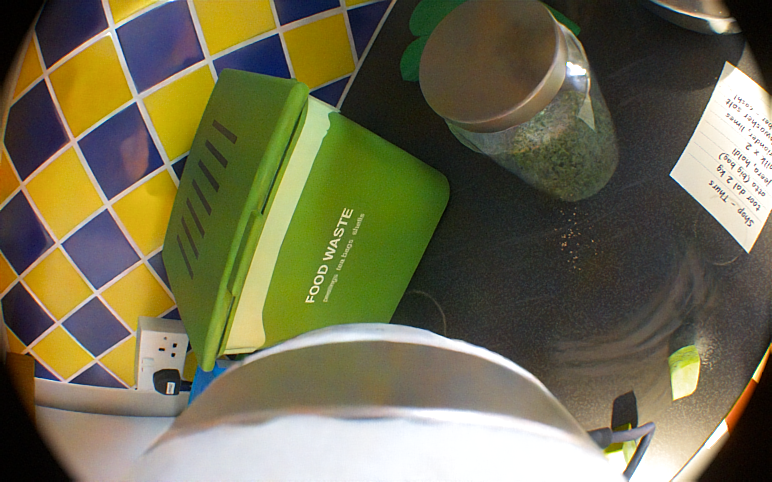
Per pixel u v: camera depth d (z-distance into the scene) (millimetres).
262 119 233
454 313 354
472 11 188
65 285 370
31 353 344
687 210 215
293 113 217
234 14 381
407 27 475
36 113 263
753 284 160
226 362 492
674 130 228
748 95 168
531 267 309
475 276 346
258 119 238
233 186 246
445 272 370
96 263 398
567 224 292
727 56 181
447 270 369
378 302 372
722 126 191
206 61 392
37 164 289
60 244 349
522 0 165
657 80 239
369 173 289
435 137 409
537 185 247
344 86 532
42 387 374
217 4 360
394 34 491
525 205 323
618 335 241
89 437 384
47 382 374
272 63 448
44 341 360
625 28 261
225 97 305
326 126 247
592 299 264
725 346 169
